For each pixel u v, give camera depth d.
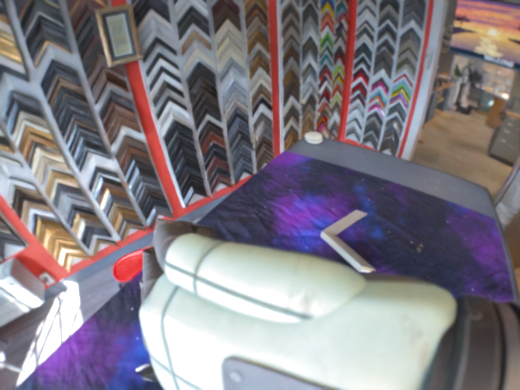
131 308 0.460
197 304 0.058
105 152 1.160
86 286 1.381
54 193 1.034
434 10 1.216
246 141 1.825
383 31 1.683
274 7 1.362
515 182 1.256
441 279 0.464
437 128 3.741
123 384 0.316
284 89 1.829
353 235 0.619
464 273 0.462
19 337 0.947
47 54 0.695
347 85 2.388
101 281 1.428
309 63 1.853
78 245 1.278
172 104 1.295
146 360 0.364
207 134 1.589
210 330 0.052
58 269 1.246
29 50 0.612
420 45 1.498
